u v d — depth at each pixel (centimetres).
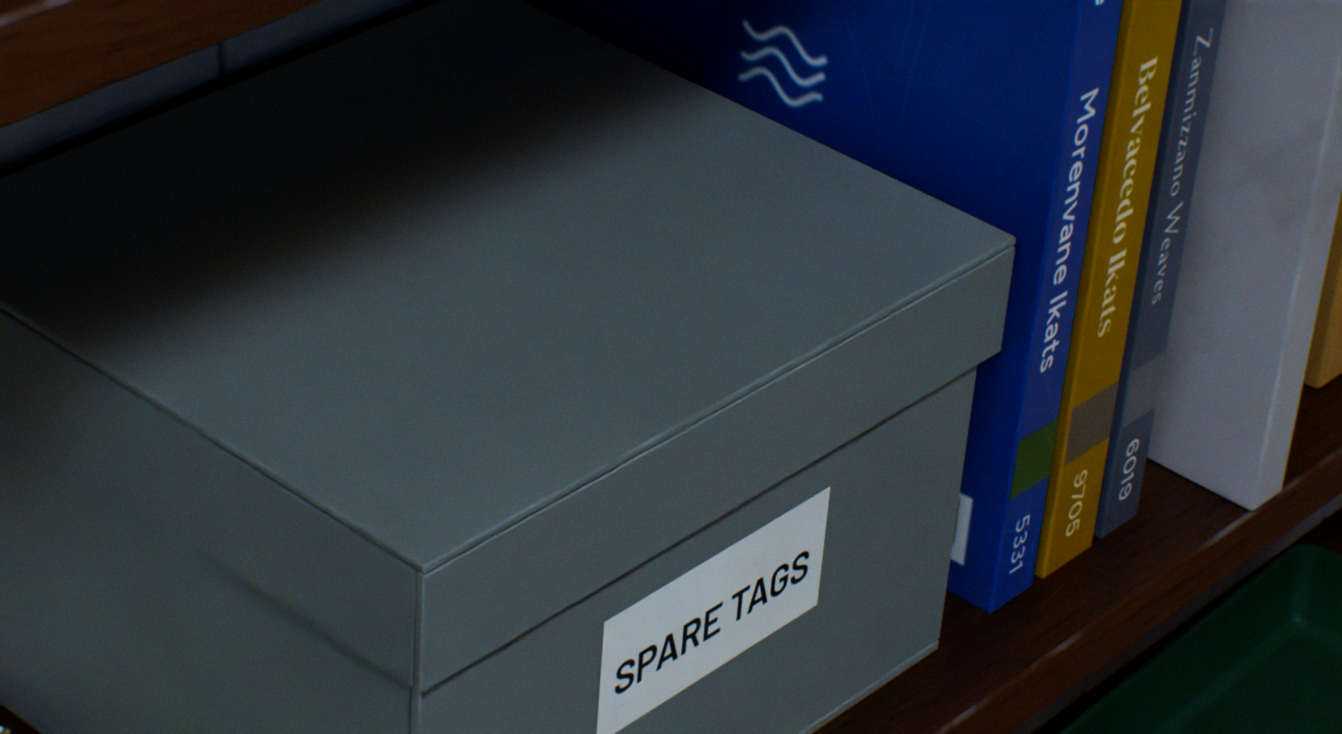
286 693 81.7
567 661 82.1
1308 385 111.5
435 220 88.4
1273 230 100.0
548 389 81.7
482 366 82.3
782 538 87.6
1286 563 164.4
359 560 76.7
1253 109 98.9
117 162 89.8
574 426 80.3
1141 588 100.9
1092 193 93.0
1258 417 103.1
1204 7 93.6
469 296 85.2
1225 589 169.4
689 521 82.9
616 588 82.4
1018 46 90.1
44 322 82.7
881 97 94.3
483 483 78.0
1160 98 93.8
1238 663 163.4
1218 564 104.4
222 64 96.5
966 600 99.6
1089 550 102.4
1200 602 167.6
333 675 80.0
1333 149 98.1
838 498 89.1
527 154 91.8
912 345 87.9
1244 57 98.4
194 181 89.3
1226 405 103.9
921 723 94.5
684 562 84.4
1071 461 99.0
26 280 84.3
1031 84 90.3
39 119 91.4
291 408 80.1
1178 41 93.6
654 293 85.9
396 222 88.1
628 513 80.6
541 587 79.0
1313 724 160.2
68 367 82.3
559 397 81.4
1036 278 92.8
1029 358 94.2
